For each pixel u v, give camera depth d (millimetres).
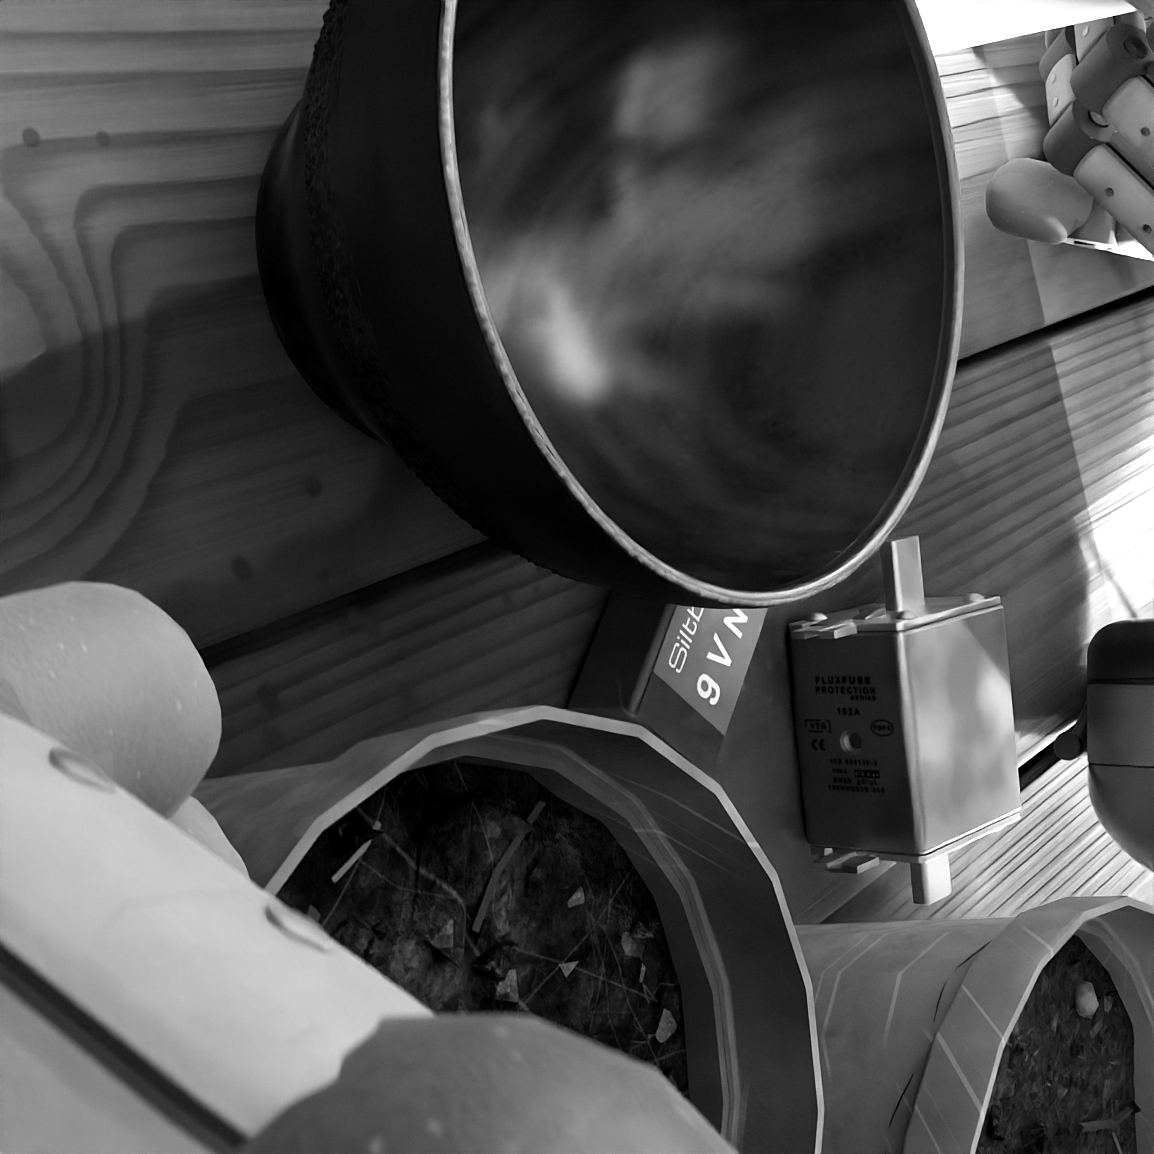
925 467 273
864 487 274
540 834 205
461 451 218
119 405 250
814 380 291
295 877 176
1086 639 479
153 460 254
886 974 284
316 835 160
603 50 287
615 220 299
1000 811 377
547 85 287
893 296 289
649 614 316
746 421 290
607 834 213
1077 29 368
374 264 211
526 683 311
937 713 359
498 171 289
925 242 287
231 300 266
